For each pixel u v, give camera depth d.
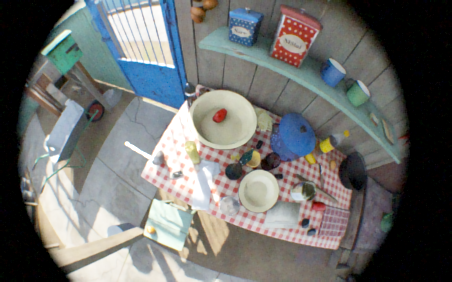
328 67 0.300
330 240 0.525
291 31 0.252
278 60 0.361
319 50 0.352
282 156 0.683
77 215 1.133
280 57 0.348
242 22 0.305
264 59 0.357
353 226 0.622
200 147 0.748
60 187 1.240
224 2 0.350
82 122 1.190
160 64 1.013
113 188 1.332
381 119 0.312
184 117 0.814
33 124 1.708
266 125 0.764
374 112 0.322
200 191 0.663
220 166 0.713
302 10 0.203
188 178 0.688
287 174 0.697
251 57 0.362
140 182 1.380
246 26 0.313
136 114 1.696
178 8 0.420
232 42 0.389
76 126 1.097
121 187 1.344
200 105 0.748
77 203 1.198
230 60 0.635
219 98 0.778
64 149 0.992
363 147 0.571
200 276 1.011
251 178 0.662
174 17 0.563
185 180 0.684
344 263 0.880
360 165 0.585
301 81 0.343
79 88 1.837
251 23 0.296
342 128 0.593
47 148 0.952
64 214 1.094
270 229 0.591
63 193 1.214
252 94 0.794
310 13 0.248
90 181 1.335
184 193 0.660
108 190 1.317
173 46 0.792
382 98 0.281
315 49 0.359
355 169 0.627
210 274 1.024
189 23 0.493
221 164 0.717
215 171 0.688
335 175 0.685
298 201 0.640
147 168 0.700
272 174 0.659
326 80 0.334
